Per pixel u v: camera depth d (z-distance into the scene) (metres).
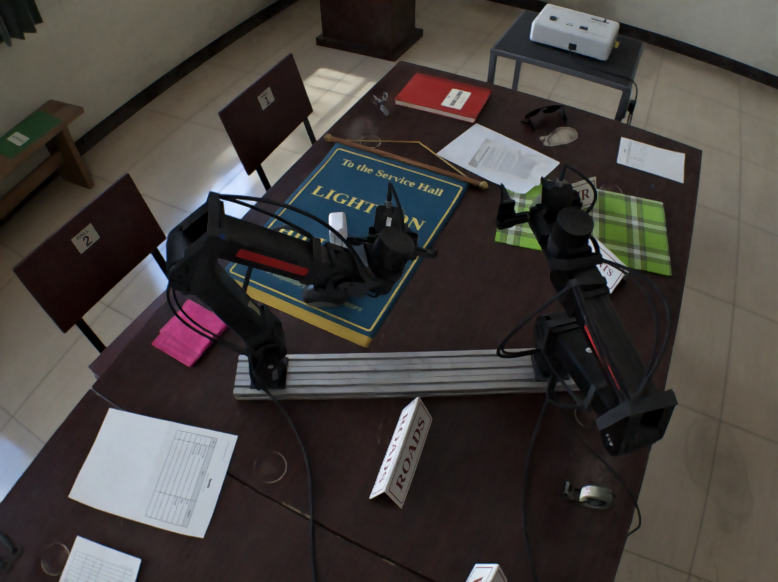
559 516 0.928
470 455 1.003
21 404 1.845
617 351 0.797
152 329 1.173
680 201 1.455
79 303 1.354
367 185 1.469
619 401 0.787
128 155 2.784
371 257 0.887
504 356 0.927
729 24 3.287
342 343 1.157
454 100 1.706
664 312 1.212
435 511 0.937
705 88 3.324
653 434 0.786
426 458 1.000
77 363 1.969
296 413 1.054
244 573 0.861
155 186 2.615
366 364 1.090
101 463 0.971
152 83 3.078
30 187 2.359
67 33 2.390
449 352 1.109
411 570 0.875
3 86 2.180
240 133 1.652
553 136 1.627
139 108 3.063
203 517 0.917
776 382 1.928
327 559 0.881
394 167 1.508
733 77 3.467
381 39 3.307
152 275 2.250
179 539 0.891
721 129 3.014
